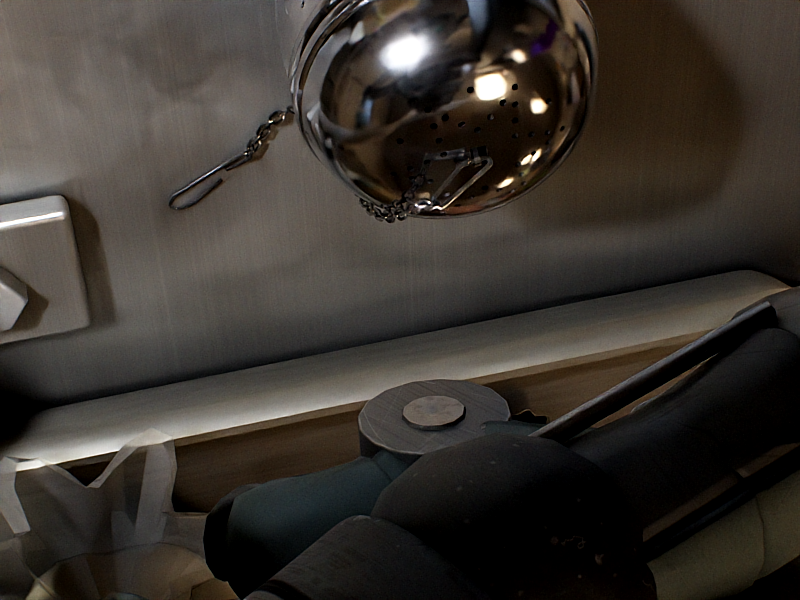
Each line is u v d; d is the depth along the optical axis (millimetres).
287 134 384
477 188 326
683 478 174
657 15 385
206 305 414
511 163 324
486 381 413
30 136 369
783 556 178
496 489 165
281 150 387
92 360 417
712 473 174
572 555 164
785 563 181
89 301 404
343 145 321
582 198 417
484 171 320
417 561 161
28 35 352
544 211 417
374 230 409
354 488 213
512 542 162
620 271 437
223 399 415
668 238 433
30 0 347
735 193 427
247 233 401
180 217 393
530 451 170
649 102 401
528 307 439
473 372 412
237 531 212
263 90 375
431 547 163
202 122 377
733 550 172
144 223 392
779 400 179
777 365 181
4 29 350
